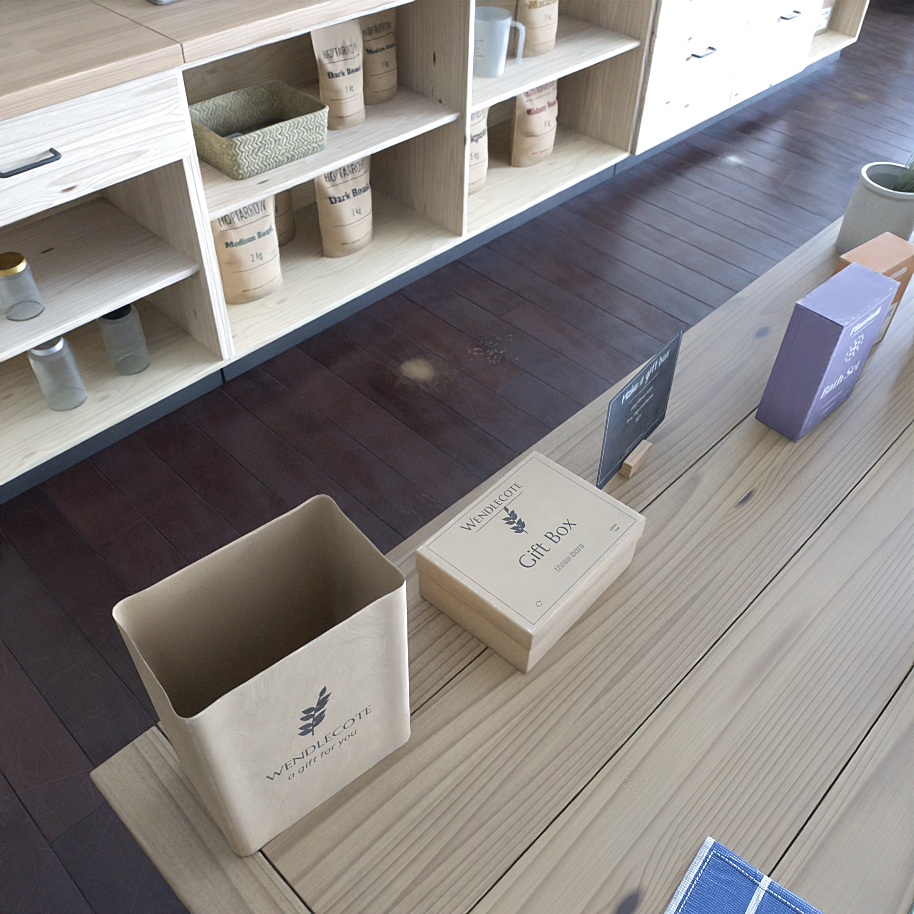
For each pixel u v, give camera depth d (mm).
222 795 548
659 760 686
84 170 1620
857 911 606
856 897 612
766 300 1145
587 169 2937
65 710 1606
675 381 1021
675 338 867
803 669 747
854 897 612
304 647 511
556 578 730
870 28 4423
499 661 747
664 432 958
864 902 610
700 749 693
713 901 608
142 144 1678
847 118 3592
